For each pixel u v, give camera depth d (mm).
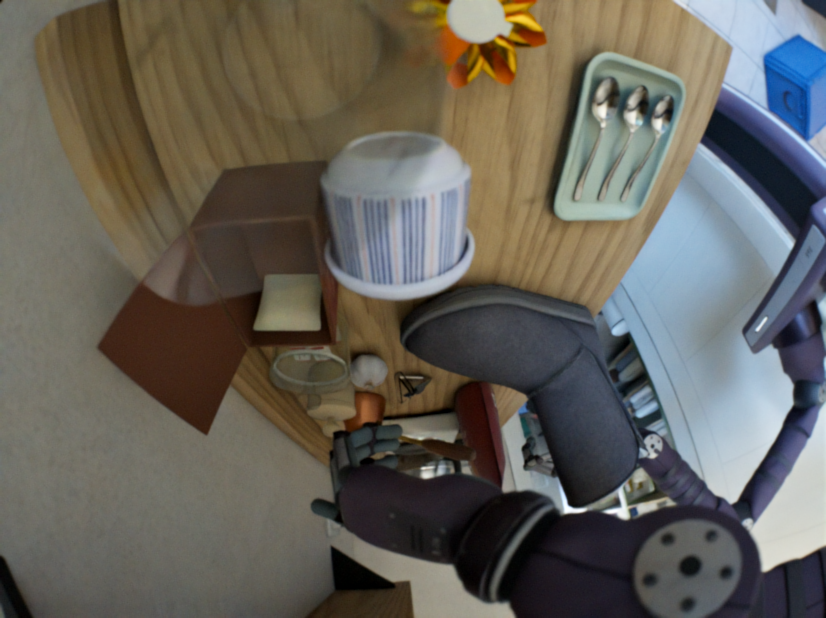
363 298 328
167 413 205
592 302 390
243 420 354
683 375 1216
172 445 201
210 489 242
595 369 318
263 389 379
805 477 401
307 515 530
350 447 215
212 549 208
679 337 1250
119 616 63
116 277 156
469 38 121
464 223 177
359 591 554
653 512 92
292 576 370
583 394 296
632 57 143
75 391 108
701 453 1030
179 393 165
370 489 164
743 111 405
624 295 1722
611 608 61
